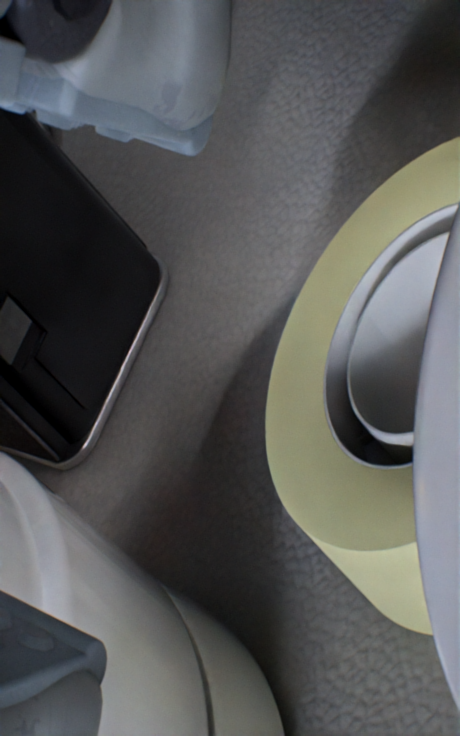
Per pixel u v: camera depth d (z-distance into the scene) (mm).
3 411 322
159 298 336
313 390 270
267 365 311
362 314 271
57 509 254
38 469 338
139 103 143
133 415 328
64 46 131
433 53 321
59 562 244
